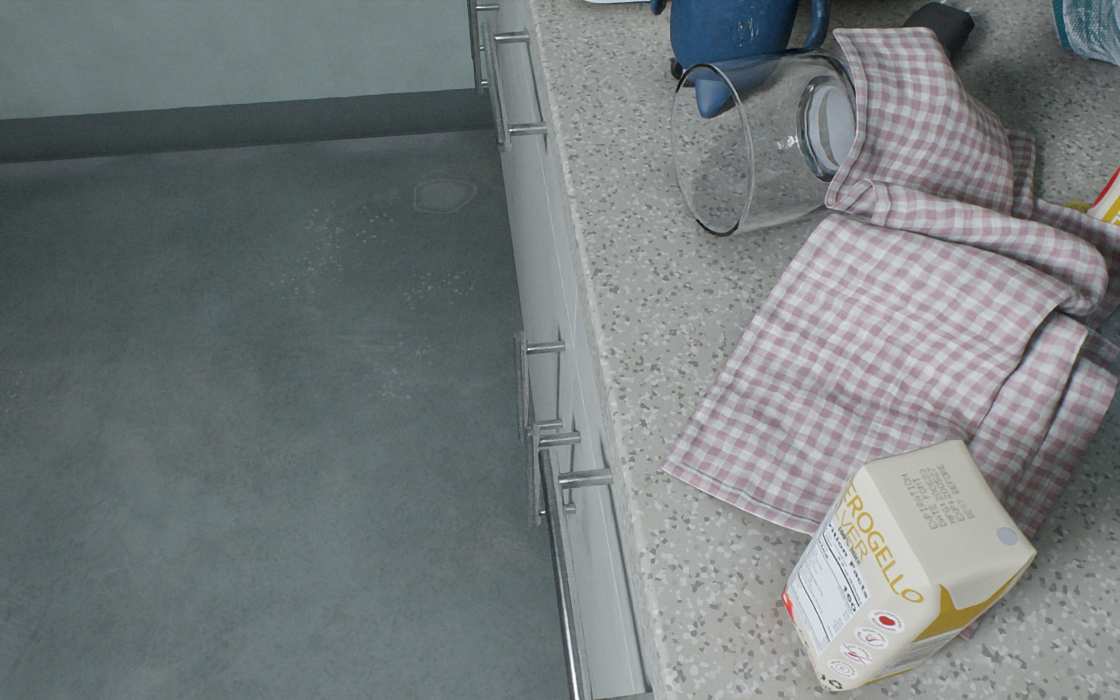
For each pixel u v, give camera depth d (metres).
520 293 1.432
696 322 0.409
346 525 1.316
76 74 1.669
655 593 0.329
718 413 0.375
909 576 0.229
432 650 1.203
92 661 1.190
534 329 1.131
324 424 1.424
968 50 0.545
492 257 1.654
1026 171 0.462
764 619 0.323
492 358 1.509
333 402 1.450
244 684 1.173
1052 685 0.310
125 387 1.464
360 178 1.783
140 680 1.175
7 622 1.221
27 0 1.541
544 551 1.293
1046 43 0.551
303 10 1.621
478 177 1.789
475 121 1.878
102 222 1.698
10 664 1.186
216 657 1.194
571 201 0.460
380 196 1.752
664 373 0.391
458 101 1.831
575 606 0.446
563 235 0.657
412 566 1.277
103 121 1.761
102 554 1.283
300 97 1.774
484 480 1.364
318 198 1.746
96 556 1.281
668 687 0.309
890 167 0.410
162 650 1.200
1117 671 0.313
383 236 1.684
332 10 1.628
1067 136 0.495
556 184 0.672
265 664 1.189
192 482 1.357
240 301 1.581
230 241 1.671
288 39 1.665
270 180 1.776
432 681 1.178
